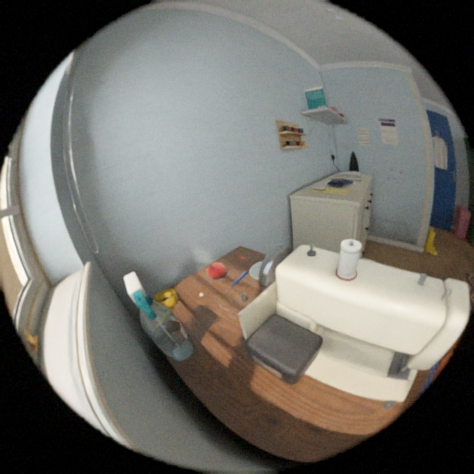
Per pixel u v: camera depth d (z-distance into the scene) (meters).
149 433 0.054
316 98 0.996
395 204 1.408
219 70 0.560
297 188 1.169
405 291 0.132
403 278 0.151
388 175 1.358
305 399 0.183
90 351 0.095
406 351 0.105
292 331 0.237
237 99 0.673
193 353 0.323
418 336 0.092
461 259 0.677
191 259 0.685
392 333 0.126
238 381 0.249
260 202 0.916
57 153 0.210
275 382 0.235
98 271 0.385
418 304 0.106
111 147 0.390
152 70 0.375
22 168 0.095
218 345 0.341
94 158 0.359
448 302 0.071
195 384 0.246
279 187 1.014
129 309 0.515
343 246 0.182
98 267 0.406
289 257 0.267
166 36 0.316
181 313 0.451
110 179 0.416
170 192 0.573
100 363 0.113
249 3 0.259
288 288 0.244
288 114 0.966
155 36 0.284
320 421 0.124
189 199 0.632
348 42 0.539
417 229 1.247
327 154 1.528
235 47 0.559
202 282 0.579
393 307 0.127
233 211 0.796
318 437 0.086
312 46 0.810
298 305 0.242
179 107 0.508
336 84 1.258
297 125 1.038
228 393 0.224
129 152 0.438
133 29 0.178
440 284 0.102
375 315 0.144
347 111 1.370
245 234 0.880
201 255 0.717
